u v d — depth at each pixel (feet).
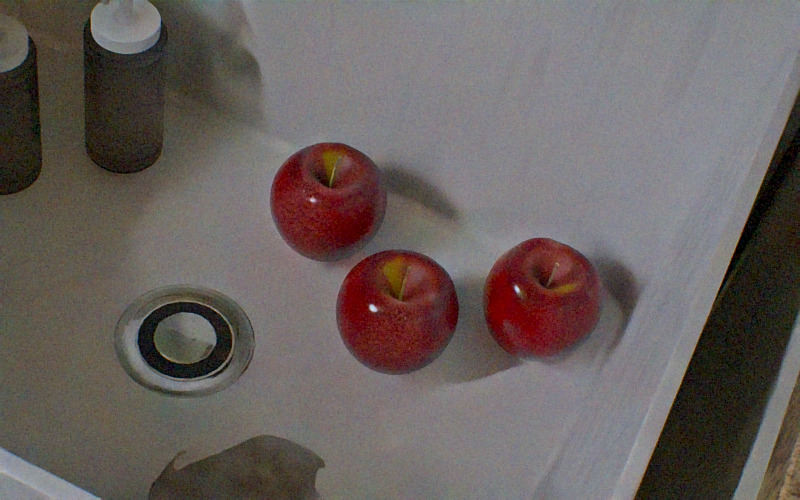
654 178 3.056
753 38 2.731
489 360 3.161
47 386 2.940
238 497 2.851
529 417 3.083
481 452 3.008
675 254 2.809
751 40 2.735
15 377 2.941
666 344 2.100
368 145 3.345
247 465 2.898
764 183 3.606
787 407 1.849
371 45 3.143
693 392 3.417
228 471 2.884
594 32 2.877
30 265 3.123
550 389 3.138
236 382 3.019
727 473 2.152
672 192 3.047
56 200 3.247
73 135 3.377
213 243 3.242
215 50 3.351
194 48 3.375
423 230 3.366
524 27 2.941
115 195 3.284
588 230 3.232
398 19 3.064
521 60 2.999
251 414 2.976
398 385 3.080
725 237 2.113
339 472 2.923
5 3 3.458
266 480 2.883
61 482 1.692
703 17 2.751
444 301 2.940
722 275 2.065
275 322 3.132
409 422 3.026
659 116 2.945
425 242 3.344
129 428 2.909
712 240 2.214
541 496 2.951
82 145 3.362
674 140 2.969
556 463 3.007
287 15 3.188
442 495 2.928
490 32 2.985
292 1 3.155
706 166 2.933
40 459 2.833
